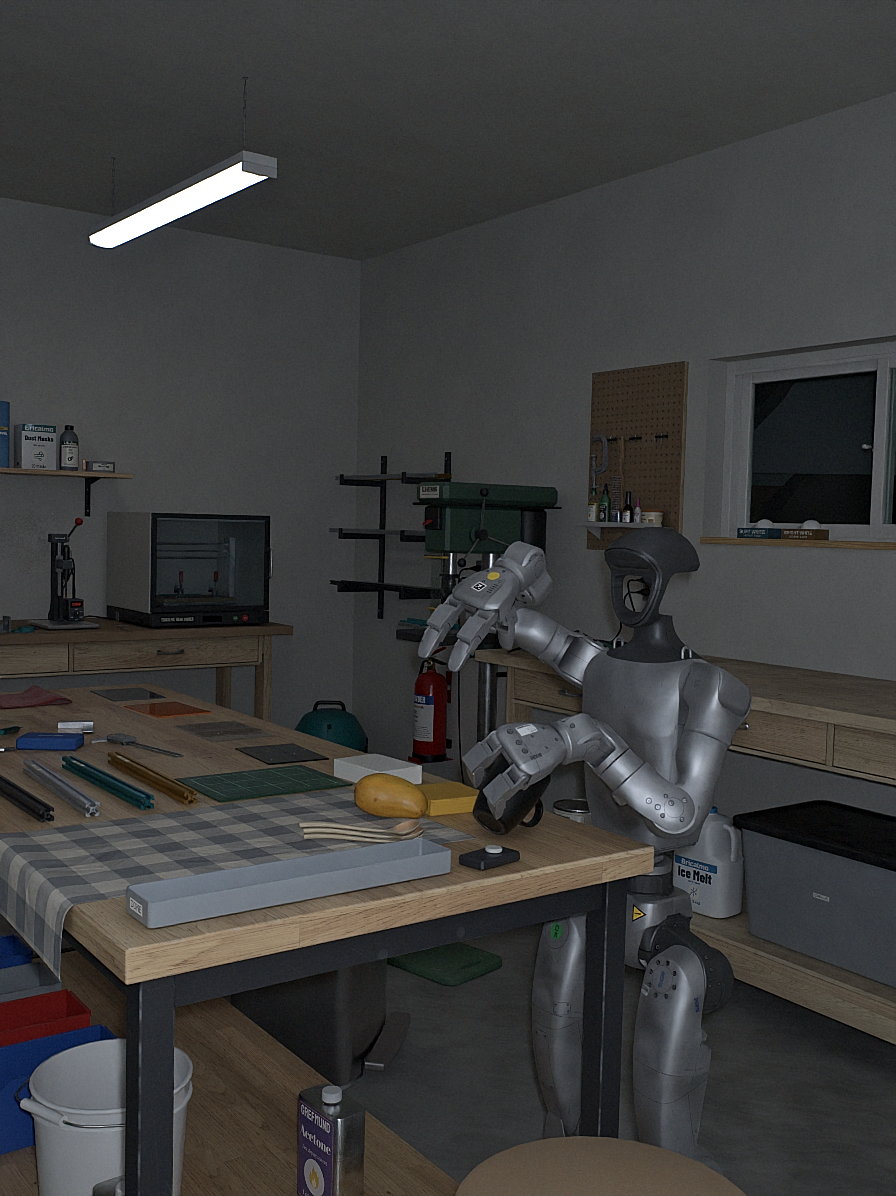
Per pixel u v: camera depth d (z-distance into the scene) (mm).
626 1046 3002
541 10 2920
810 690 3149
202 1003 2667
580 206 4481
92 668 4512
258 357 5477
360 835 1602
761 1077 2850
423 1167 2010
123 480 5138
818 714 2851
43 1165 1768
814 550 3644
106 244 4258
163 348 5206
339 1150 1828
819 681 3347
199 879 1350
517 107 3600
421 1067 2857
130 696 2853
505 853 1529
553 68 3287
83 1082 1930
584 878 1557
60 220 4909
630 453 4250
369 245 5436
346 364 5754
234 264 5377
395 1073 2823
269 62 3296
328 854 1449
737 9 2887
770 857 3135
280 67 3330
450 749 5218
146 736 2353
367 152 4073
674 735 1710
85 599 5073
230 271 5368
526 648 1892
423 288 5334
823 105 3518
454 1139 2526
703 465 4003
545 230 4647
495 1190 1256
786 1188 2369
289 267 5541
